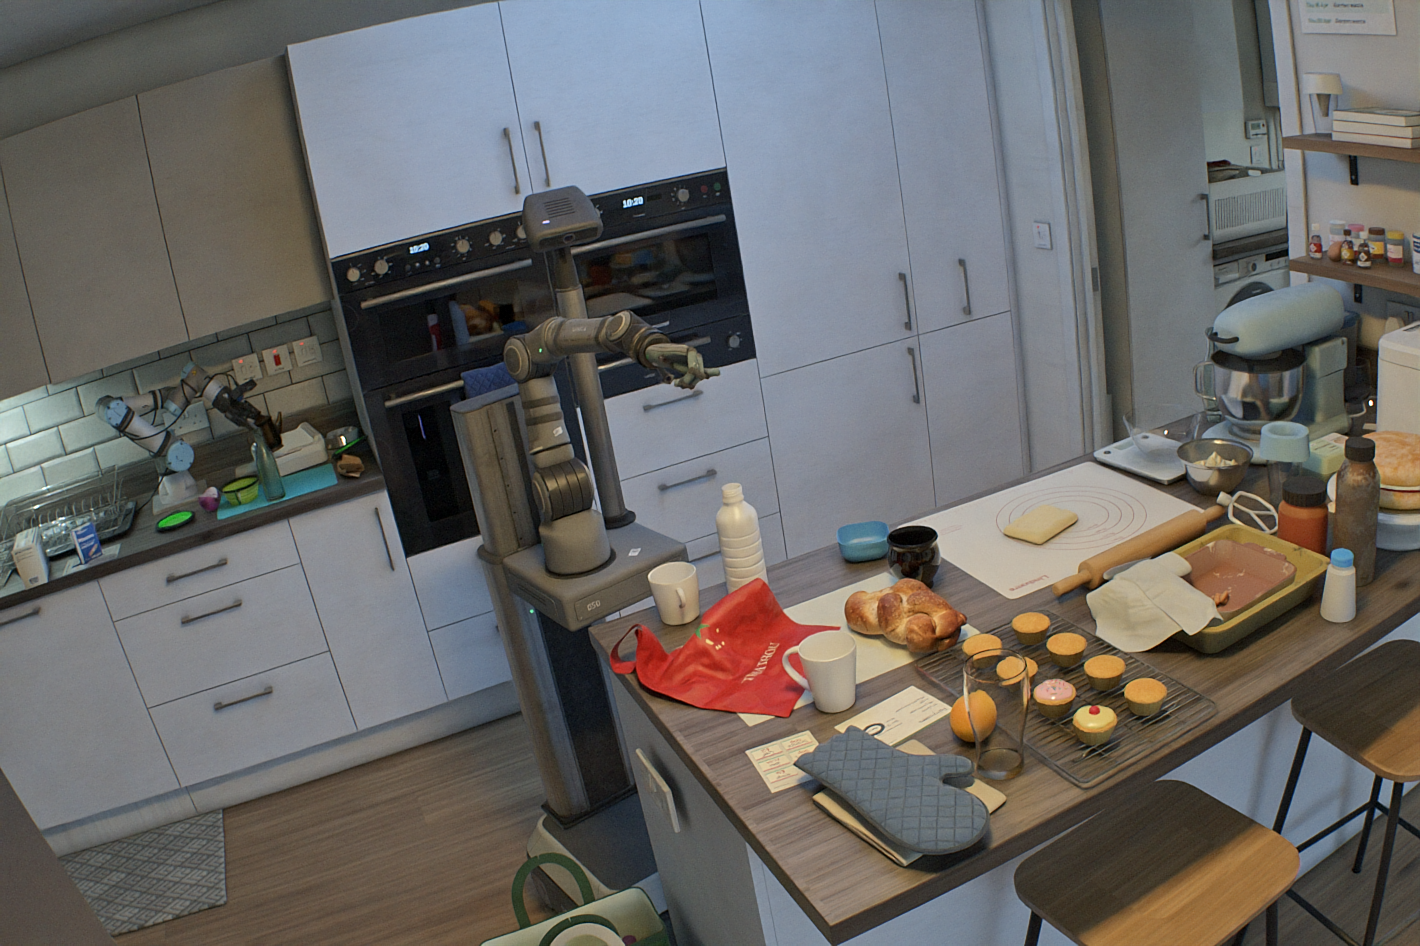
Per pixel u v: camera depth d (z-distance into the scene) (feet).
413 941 8.421
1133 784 4.559
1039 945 6.130
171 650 9.704
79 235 8.968
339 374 11.616
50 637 9.140
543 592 7.095
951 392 12.611
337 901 8.987
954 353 12.487
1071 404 12.226
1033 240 12.050
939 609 5.805
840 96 11.060
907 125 11.467
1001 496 7.467
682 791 5.833
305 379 11.480
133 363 10.607
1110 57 12.335
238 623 9.932
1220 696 4.901
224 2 9.994
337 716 10.593
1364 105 7.459
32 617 9.018
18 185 8.564
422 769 10.842
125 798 9.822
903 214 11.737
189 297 9.597
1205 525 6.347
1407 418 6.322
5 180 8.491
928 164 11.699
